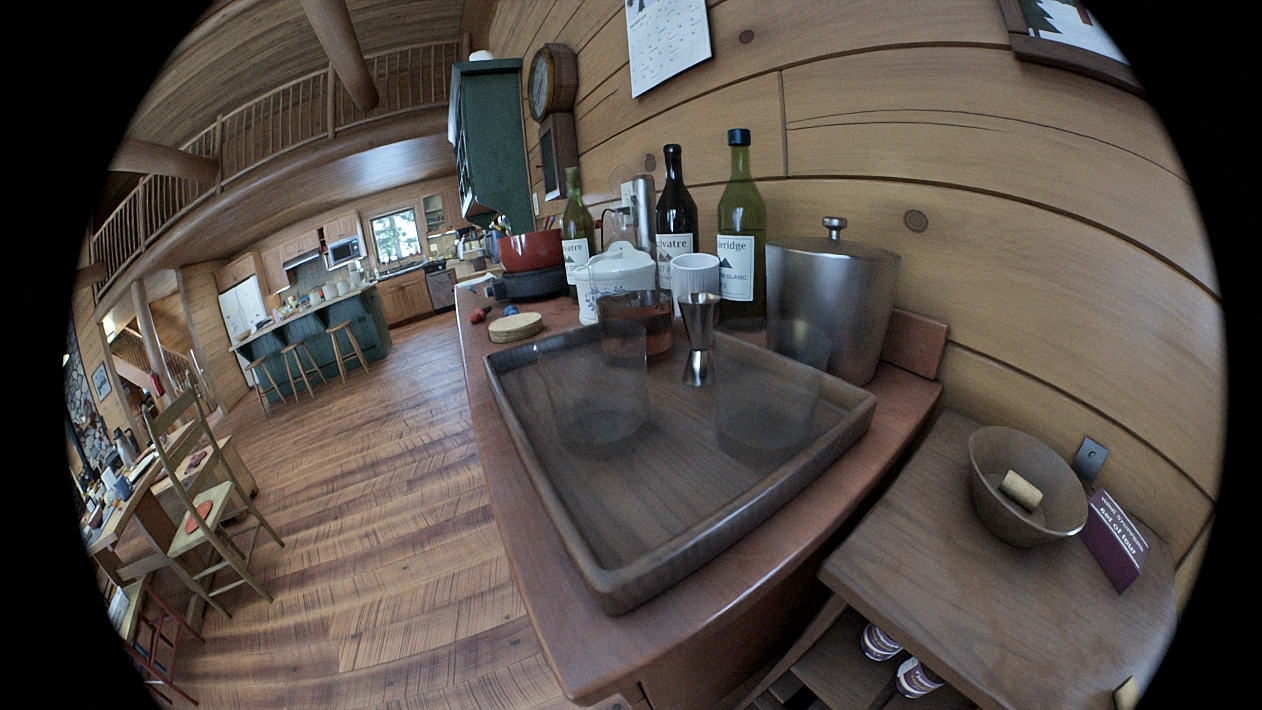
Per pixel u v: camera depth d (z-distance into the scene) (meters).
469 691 0.648
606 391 0.346
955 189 0.233
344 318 2.915
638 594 0.145
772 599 0.257
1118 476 0.108
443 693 0.624
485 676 0.701
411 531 1.191
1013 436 0.198
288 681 0.435
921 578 0.157
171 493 0.583
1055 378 0.187
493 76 1.128
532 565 0.179
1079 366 0.156
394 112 2.080
